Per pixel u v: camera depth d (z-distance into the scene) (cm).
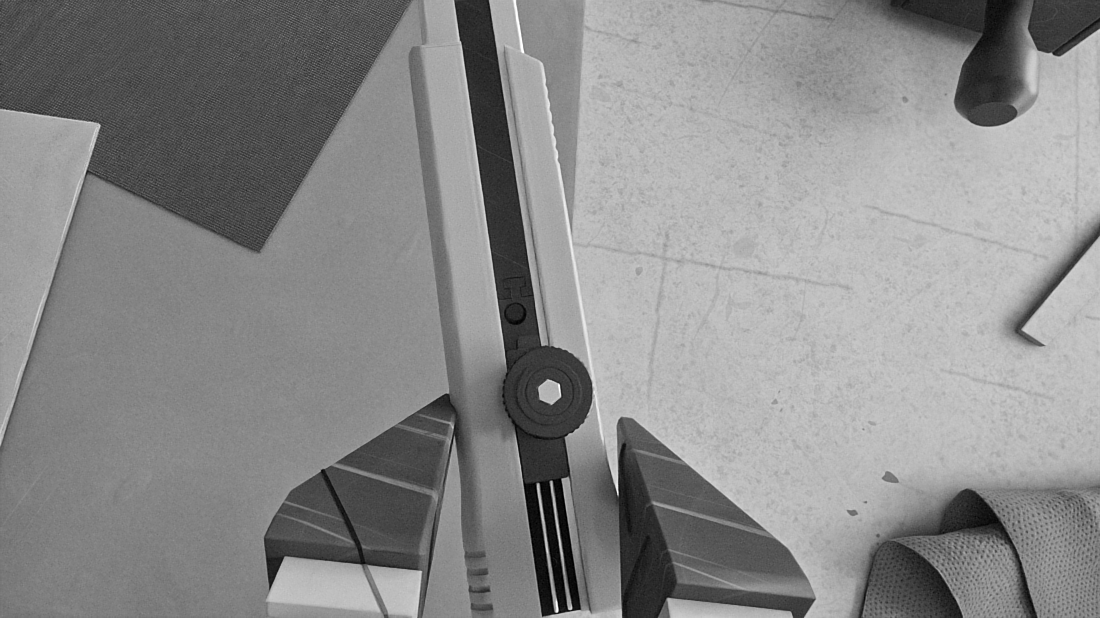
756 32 34.0
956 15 32.9
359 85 32.0
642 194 31.7
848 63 33.9
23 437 27.8
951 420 30.0
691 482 13.5
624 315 30.3
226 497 27.6
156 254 29.8
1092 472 29.8
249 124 31.2
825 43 34.1
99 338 28.8
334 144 31.4
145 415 28.2
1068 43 32.5
